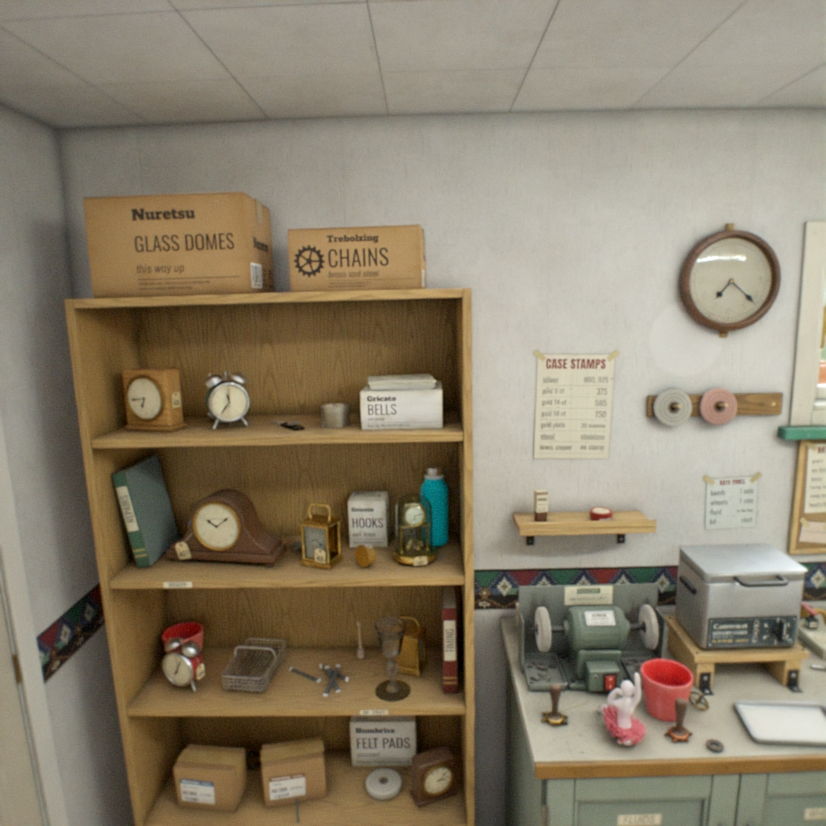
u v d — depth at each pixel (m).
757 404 1.654
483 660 1.826
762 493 1.719
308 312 1.628
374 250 1.350
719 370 1.657
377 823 1.592
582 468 1.712
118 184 1.589
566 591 1.537
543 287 1.623
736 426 1.684
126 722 1.535
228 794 1.623
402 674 1.657
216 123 1.559
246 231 1.341
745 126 1.541
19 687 1.377
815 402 1.707
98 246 1.342
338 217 1.598
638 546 1.753
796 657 1.408
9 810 1.322
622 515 1.692
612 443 1.698
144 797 1.610
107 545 1.467
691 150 1.554
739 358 1.650
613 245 1.601
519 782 1.586
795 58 1.199
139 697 1.579
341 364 1.652
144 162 1.578
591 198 1.580
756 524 1.736
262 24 1.016
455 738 1.858
